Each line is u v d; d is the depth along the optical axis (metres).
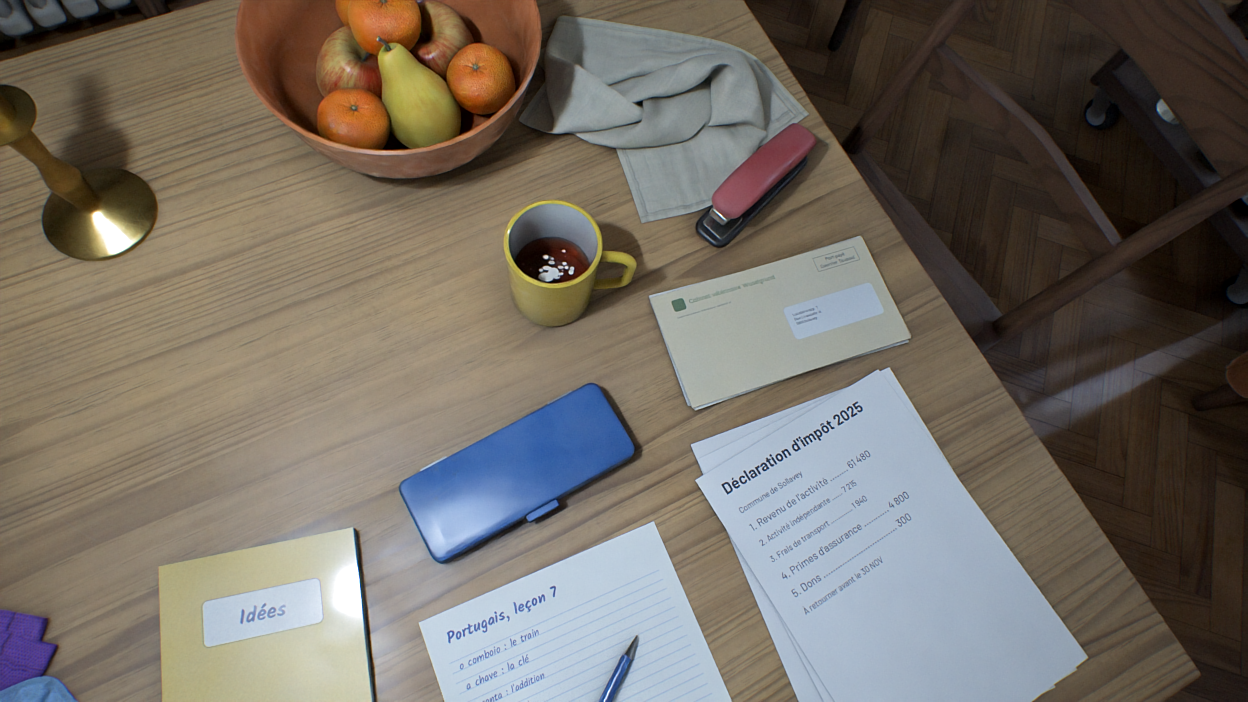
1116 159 1.777
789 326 0.730
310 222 0.725
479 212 0.745
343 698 0.588
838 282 0.750
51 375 0.658
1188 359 1.625
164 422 0.653
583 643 0.627
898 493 0.690
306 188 0.736
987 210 1.700
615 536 0.657
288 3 0.714
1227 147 0.787
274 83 0.695
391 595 0.625
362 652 0.600
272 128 0.754
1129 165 1.775
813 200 0.785
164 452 0.646
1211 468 1.549
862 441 0.703
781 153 0.736
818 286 0.747
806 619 0.647
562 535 0.653
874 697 0.632
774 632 0.643
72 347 0.667
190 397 0.662
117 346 0.671
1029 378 1.577
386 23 0.664
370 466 0.657
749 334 0.723
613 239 0.749
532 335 0.709
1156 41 0.814
